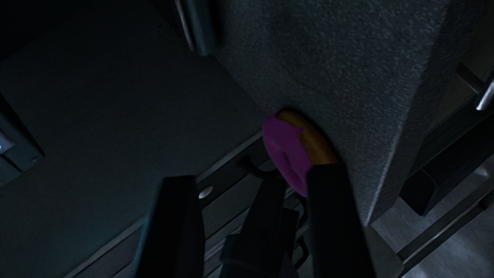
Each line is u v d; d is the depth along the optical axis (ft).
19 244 2.379
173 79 2.597
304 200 3.539
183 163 2.452
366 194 1.953
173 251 0.388
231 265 1.814
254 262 1.745
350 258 0.364
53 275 2.324
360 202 2.059
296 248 4.620
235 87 2.561
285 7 1.565
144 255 0.387
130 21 2.720
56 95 2.609
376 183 1.810
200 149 2.469
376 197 1.899
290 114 1.967
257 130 2.481
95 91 2.603
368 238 6.653
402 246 12.679
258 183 2.960
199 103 2.546
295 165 1.920
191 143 2.481
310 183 0.455
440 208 9.847
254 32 1.889
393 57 1.257
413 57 1.192
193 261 0.441
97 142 2.514
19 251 2.369
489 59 2.072
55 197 2.439
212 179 2.545
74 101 2.592
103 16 2.739
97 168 2.471
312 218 0.417
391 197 2.048
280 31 1.698
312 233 0.424
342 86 1.570
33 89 2.627
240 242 1.778
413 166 5.177
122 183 2.439
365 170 1.820
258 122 2.494
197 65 2.613
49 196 2.442
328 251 0.372
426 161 5.382
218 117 2.516
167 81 2.595
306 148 1.895
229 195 2.824
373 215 2.089
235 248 1.774
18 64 2.678
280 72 1.916
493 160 7.607
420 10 1.077
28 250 2.368
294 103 1.991
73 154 2.502
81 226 2.386
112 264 2.539
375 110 1.492
